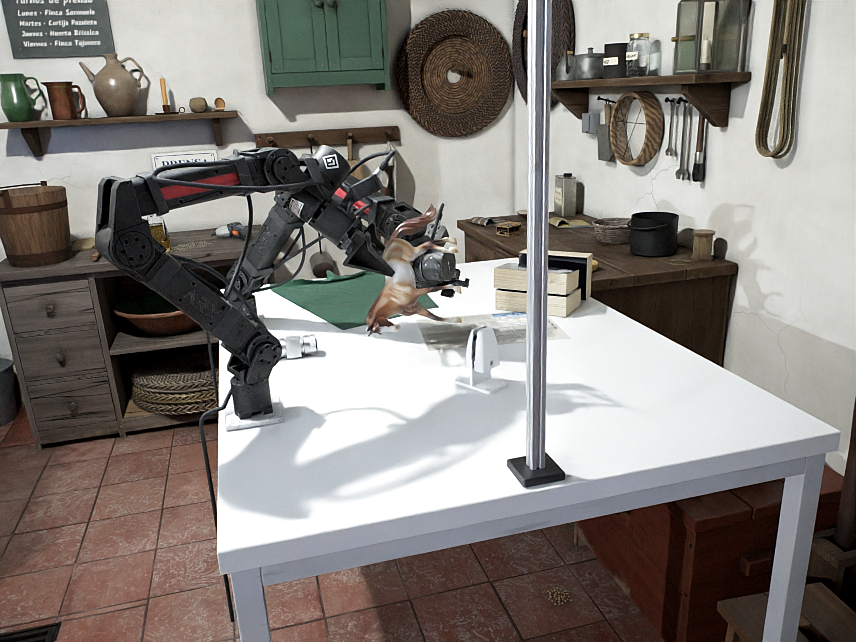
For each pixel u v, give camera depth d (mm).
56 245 2858
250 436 1086
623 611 1962
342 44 3200
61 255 2886
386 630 1933
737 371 2243
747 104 2052
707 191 2276
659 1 2394
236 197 3493
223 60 3291
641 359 1316
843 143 1746
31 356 2905
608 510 961
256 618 863
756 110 2020
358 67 3241
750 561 1632
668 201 2490
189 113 3193
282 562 838
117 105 3072
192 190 985
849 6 1682
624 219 2586
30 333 2877
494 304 1690
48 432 3017
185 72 3264
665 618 1765
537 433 921
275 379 1301
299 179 1070
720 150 2191
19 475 2839
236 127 3395
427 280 1334
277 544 829
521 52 3439
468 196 3808
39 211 2770
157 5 3153
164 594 2116
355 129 3520
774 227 2009
